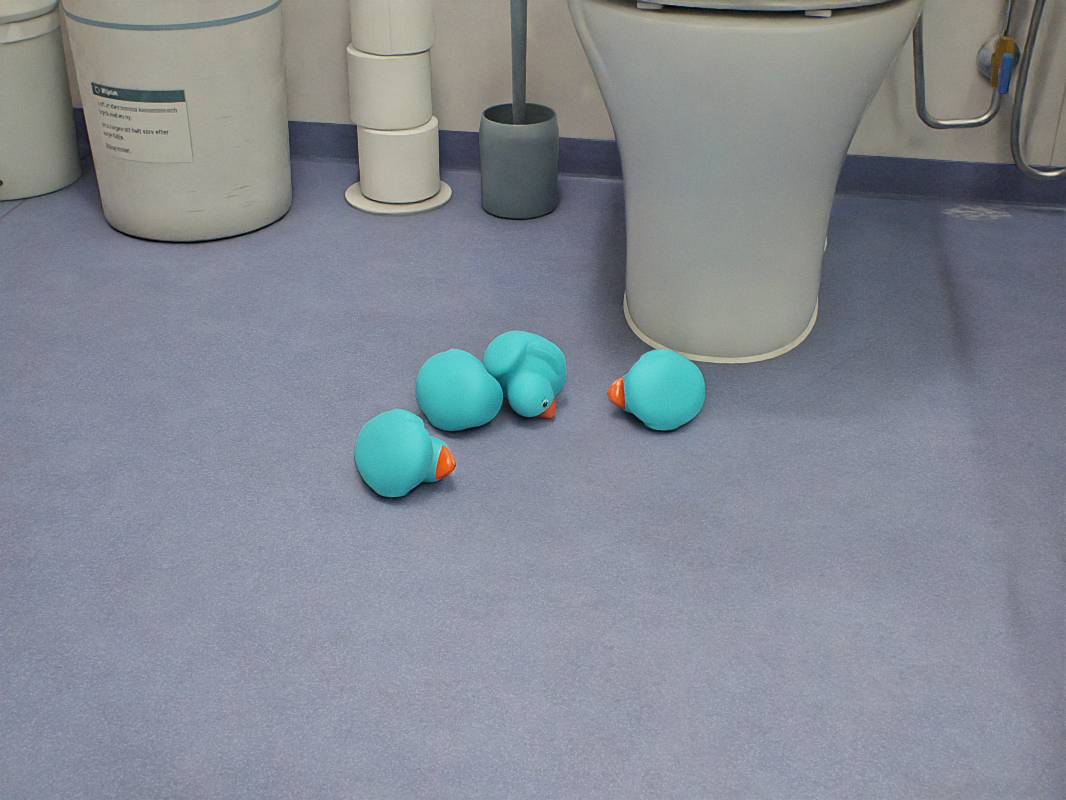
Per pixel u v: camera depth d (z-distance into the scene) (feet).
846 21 3.787
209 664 3.397
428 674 3.367
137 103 5.394
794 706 3.271
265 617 3.559
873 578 3.712
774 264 4.576
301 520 3.945
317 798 3.010
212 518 3.953
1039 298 5.266
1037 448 4.304
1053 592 3.662
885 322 5.081
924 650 3.452
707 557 3.793
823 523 3.939
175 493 4.066
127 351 4.860
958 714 3.250
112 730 3.194
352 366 4.767
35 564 3.757
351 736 3.178
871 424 4.430
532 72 6.207
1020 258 5.599
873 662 3.411
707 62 3.821
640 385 4.283
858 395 4.597
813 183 4.370
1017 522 3.947
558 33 6.101
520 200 5.899
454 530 3.903
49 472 4.165
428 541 3.856
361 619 3.552
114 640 3.477
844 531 3.905
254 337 4.959
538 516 3.966
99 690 3.314
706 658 3.422
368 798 3.011
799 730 3.200
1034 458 4.252
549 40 6.123
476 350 4.875
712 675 3.367
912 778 3.069
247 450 4.279
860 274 5.457
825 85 3.917
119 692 3.308
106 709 3.256
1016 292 5.313
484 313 5.138
